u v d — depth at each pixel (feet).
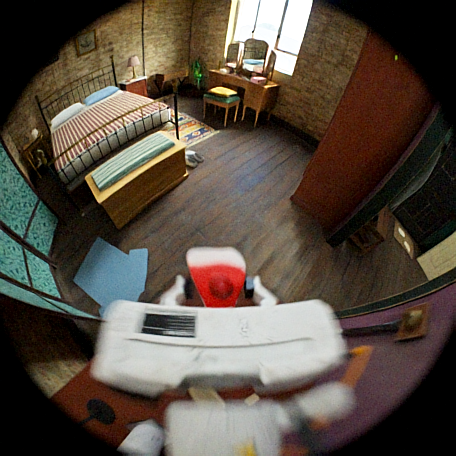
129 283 4.380
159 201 5.761
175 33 6.292
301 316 0.453
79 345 2.869
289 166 7.333
